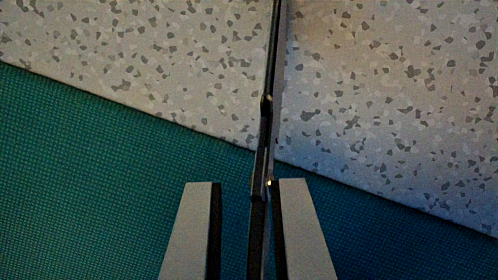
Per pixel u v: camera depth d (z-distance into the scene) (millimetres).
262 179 157
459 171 244
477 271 263
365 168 247
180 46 231
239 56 231
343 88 232
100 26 231
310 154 247
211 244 136
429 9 216
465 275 264
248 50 229
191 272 125
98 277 285
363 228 259
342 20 221
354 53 226
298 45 226
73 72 241
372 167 247
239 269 275
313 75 231
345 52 226
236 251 271
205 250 131
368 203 253
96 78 241
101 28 231
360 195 252
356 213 256
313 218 139
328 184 251
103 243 276
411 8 216
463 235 256
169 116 246
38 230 276
